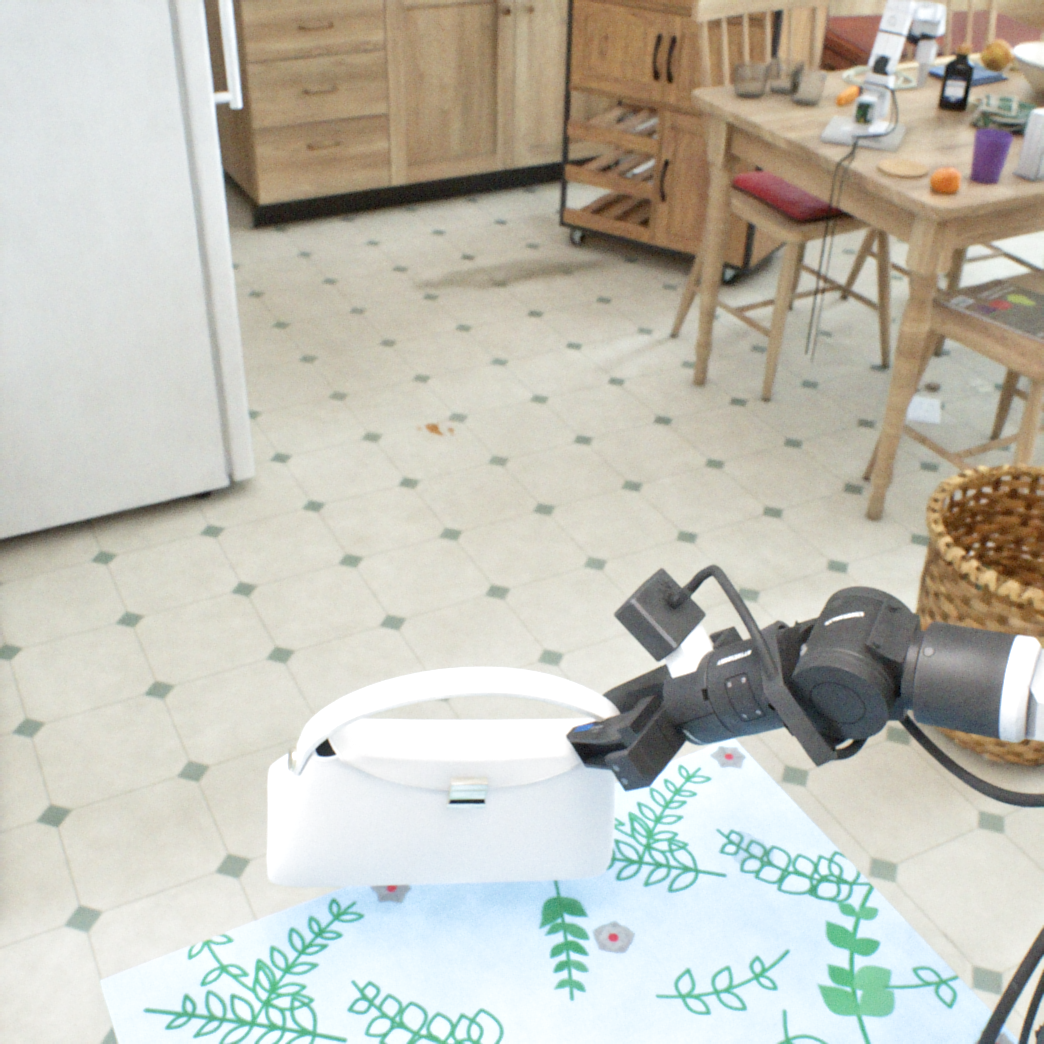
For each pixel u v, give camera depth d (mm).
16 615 2518
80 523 2786
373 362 3446
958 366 3512
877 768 2228
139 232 2473
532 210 4412
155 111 2371
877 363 3515
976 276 4031
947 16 3557
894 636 719
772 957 1030
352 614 2547
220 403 2755
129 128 2365
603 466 3034
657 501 2914
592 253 4109
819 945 1041
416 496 2907
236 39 3890
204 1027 965
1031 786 2202
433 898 1070
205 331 2641
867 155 2631
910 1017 987
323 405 3244
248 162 4103
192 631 2491
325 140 4094
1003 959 1906
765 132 2777
